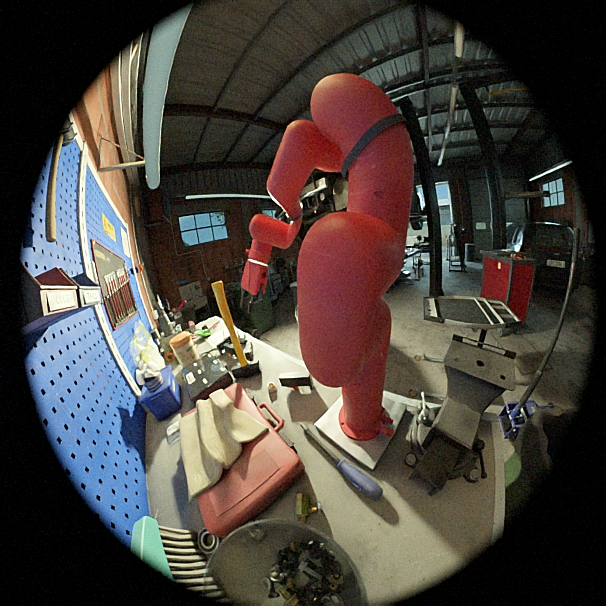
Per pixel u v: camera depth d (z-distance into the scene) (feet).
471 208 13.832
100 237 1.034
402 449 0.729
